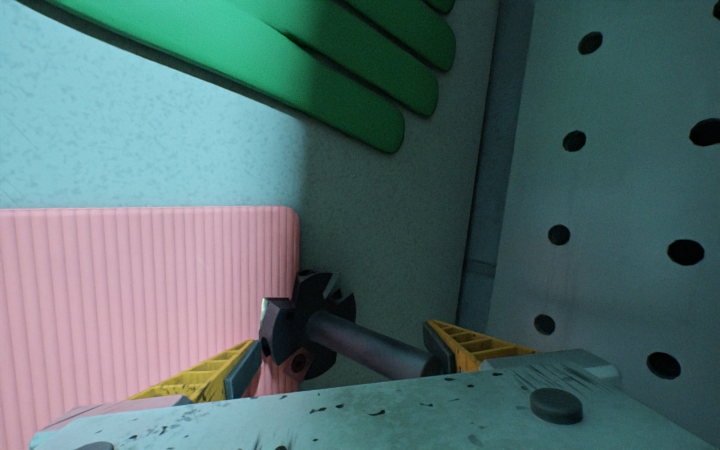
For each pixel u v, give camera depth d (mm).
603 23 128
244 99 118
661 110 114
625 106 122
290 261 134
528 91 150
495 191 203
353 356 113
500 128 202
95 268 97
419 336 194
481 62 195
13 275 87
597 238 127
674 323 109
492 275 202
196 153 111
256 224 124
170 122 106
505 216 156
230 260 120
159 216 105
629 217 119
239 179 121
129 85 98
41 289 90
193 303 114
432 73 167
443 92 179
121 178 100
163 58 102
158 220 104
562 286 136
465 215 205
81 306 96
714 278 102
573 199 134
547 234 141
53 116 89
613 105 124
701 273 105
